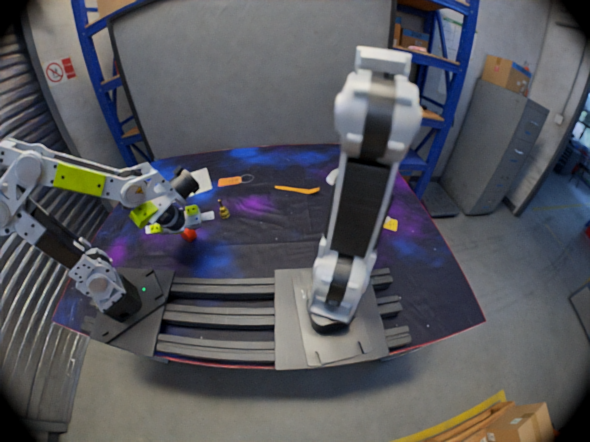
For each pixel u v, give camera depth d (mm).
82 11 423
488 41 937
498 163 1223
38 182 149
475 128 1418
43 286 655
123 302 328
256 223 651
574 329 606
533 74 996
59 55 606
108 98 874
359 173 211
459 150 1702
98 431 464
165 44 631
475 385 685
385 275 463
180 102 849
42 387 387
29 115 526
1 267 385
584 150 1889
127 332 337
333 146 1051
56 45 543
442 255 528
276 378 889
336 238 263
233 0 545
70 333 767
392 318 413
